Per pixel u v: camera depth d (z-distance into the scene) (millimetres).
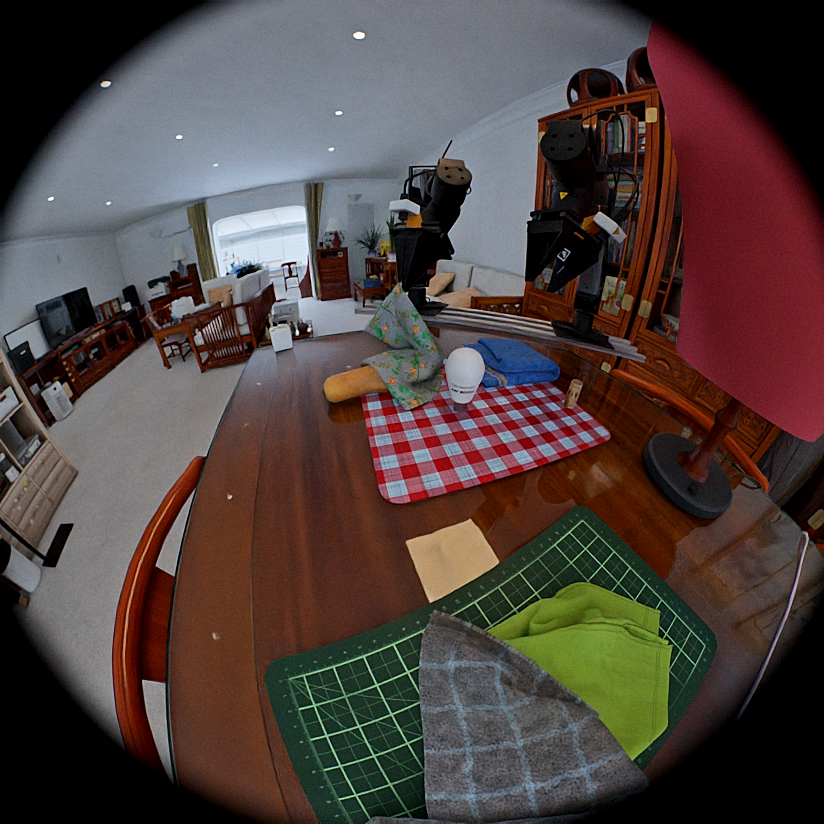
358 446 350
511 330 740
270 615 161
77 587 440
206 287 3705
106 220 1889
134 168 1154
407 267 395
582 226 262
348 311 4166
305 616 166
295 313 3402
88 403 1832
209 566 186
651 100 399
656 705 61
